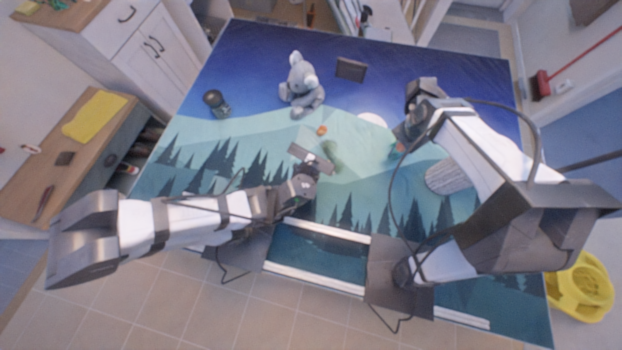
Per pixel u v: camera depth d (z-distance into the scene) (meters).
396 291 0.553
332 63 0.899
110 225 0.285
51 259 0.241
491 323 0.547
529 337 0.535
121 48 1.160
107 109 1.246
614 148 1.639
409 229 0.638
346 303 1.267
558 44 1.616
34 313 1.266
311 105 0.779
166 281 1.322
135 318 1.250
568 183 0.206
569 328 1.027
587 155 1.619
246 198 0.382
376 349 1.182
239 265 0.581
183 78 1.626
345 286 0.567
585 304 0.887
